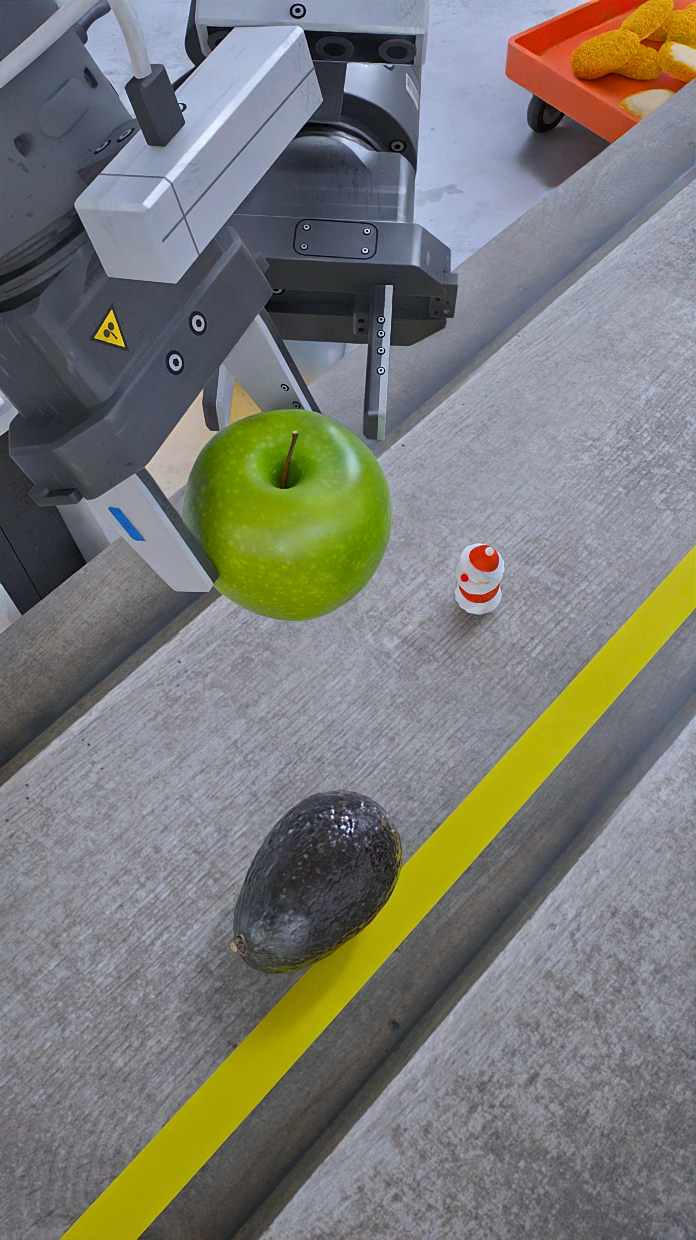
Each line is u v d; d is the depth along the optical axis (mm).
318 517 439
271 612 467
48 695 742
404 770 711
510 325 924
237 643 763
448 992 637
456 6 2676
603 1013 630
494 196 2288
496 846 683
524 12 2660
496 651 757
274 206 514
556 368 898
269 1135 597
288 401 485
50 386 396
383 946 651
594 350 908
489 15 2654
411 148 544
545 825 690
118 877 675
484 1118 601
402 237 504
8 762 717
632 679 744
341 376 895
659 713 731
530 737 722
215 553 450
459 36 2606
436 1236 571
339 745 721
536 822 691
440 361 903
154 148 326
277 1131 598
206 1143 595
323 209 513
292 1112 603
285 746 721
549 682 744
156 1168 589
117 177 322
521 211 2262
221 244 437
